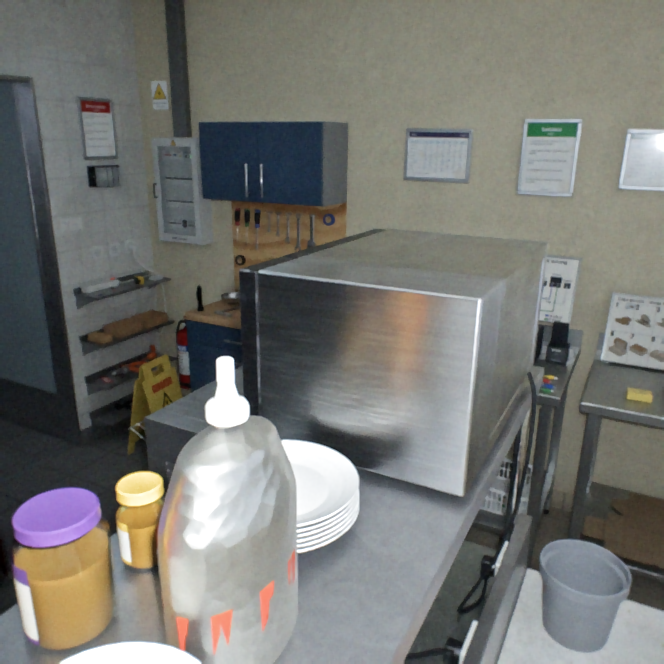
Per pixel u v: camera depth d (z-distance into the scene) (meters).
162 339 4.140
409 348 0.722
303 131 2.883
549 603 1.166
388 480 0.804
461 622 1.194
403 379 0.737
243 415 0.464
